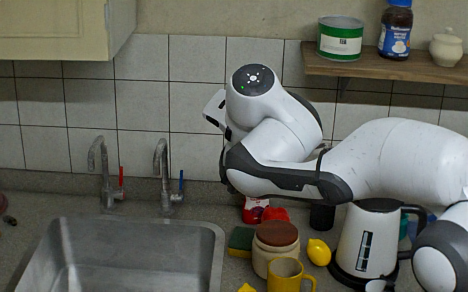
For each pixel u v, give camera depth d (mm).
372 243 1358
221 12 1506
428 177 694
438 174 684
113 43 1286
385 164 744
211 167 1699
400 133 742
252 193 945
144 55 1560
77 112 1643
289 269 1377
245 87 944
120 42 1353
